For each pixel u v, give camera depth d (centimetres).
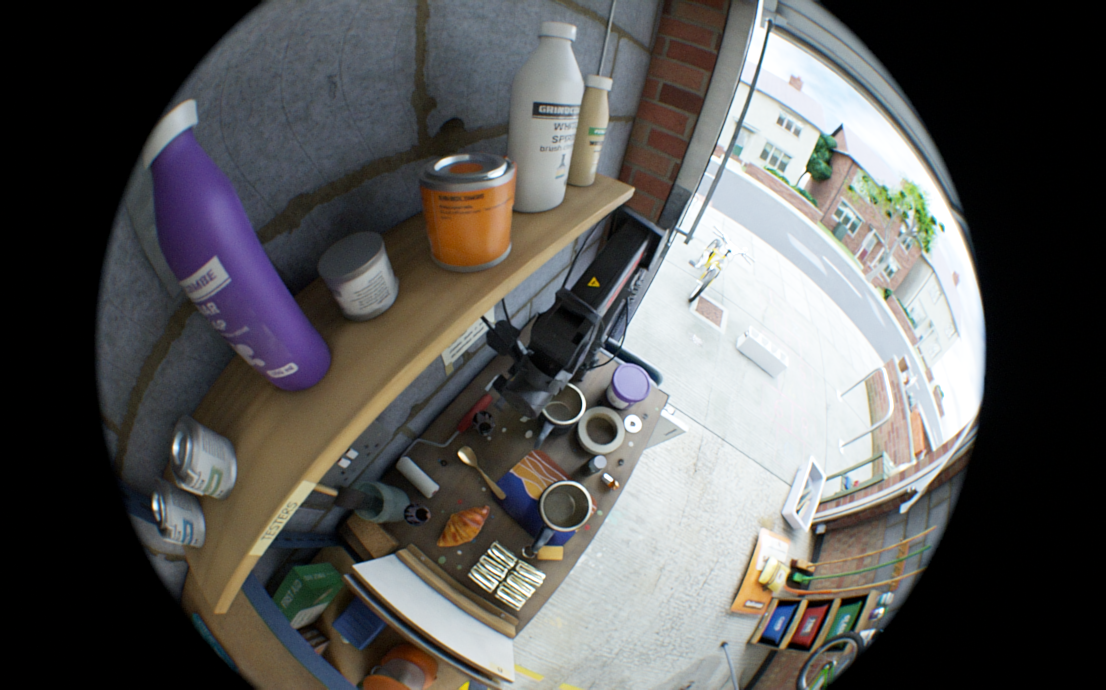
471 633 26.2
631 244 37.3
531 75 15.7
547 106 18.2
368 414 15.0
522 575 42.8
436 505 49.0
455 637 22.6
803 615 47.1
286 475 11.0
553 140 21.5
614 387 60.9
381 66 11.6
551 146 22.0
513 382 37.0
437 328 18.4
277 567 24.4
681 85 42.1
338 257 15.0
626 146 64.3
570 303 33.8
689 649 73.3
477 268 21.8
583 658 76.5
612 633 86.4
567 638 84.8
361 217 21.3
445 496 50.5
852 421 171.6
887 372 162.2
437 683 22.8
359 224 21.6
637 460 59.2
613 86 39.1
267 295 9.0
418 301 19.6
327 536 37.1
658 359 188.2
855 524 66.1
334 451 13.3
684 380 180.5
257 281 8.1
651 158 63.8
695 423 162.1
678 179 65.8
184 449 5.4
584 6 17.5
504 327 45.8
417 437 57.8
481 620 32.1
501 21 14.6
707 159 55.9
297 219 15.4
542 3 14.4
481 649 22.5
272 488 10.2
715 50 28.1
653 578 106.0
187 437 5.9
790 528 115.1
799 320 251.0
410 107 17.3
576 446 60.1
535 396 35.9
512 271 22.4
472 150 27.5
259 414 12.5
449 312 19.3
